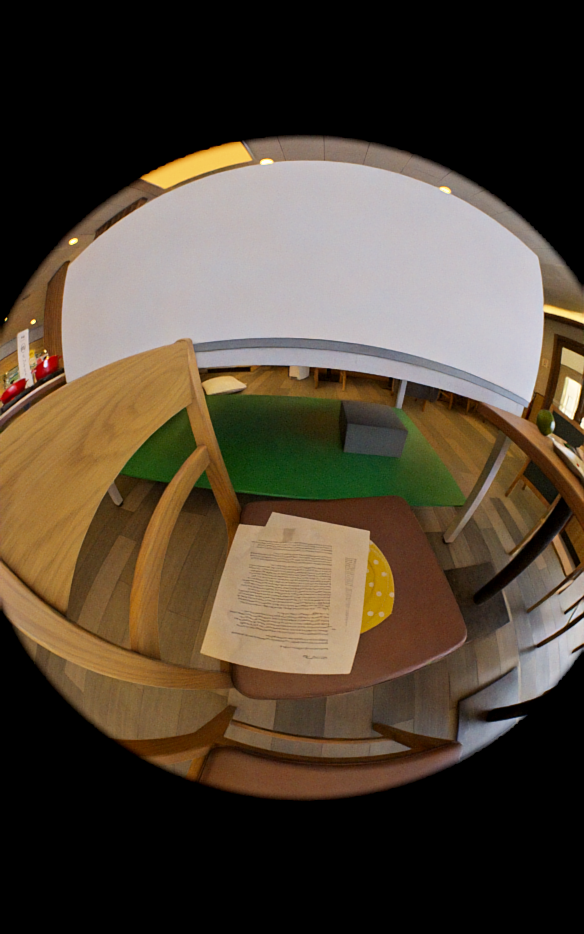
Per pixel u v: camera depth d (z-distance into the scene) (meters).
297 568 0.357
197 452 0.344
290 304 0.398
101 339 0.404
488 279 0.245
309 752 0.187
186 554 0.805
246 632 0.257
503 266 0.186
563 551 0.378
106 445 0.139
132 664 0.069
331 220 0.245
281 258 0.324
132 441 0.184
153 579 0.176
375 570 0.352
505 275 0.205
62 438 0.079
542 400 1.805
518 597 0.538
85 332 0.368
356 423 1.002
